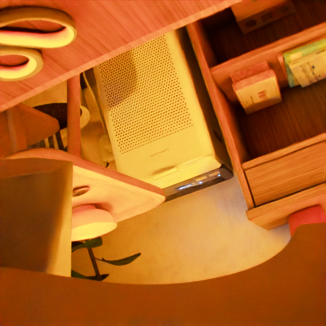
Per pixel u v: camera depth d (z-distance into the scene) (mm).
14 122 851
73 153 1000
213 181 1432
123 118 1338
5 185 101
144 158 1289
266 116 1495
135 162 1296
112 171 730
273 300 62
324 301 63
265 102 1417
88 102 1757
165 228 1547
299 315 59
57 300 57
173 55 1325
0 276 60
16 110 869
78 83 1068
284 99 1485
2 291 57
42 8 332
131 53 1375
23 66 392
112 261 1397
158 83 1322
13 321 52
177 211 1545
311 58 1249
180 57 1327
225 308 59
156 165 1272
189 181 1365
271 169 1164
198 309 59
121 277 1565
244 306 60
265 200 1154
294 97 1474
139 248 1565
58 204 127
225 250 1462
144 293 61
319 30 1195
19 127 859
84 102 1513
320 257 79
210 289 63
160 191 885
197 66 1516
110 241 1607
